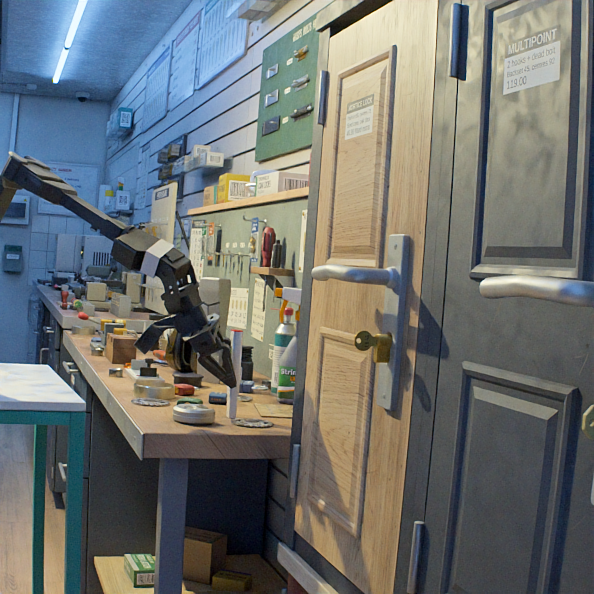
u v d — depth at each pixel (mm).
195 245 2909
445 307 891
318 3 2472
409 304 970
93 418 2412
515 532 733
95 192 7354
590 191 670
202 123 3830
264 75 2888
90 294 3537
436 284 913
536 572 700
